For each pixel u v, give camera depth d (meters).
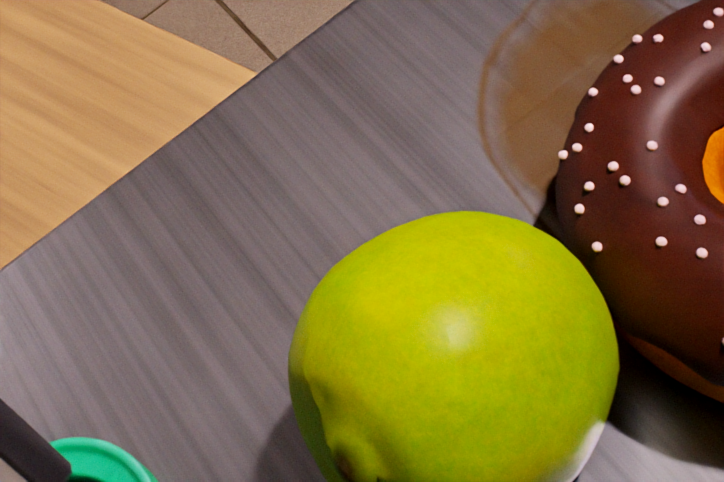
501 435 0.265
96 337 0.383
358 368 0.274
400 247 0.289
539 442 0.268
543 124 0.368
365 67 0.405
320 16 1.651
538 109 0.372
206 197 0.398
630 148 0.307
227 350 0.364
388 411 0.269
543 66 0.380
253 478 0.339
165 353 0.371
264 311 0.367
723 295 0.279
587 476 0.308
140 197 0.408
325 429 0.284
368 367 0.273
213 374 0.361
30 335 0.392
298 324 0.301
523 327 0.272
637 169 0.303
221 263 0.382
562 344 0.273
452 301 0.273
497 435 0.265
